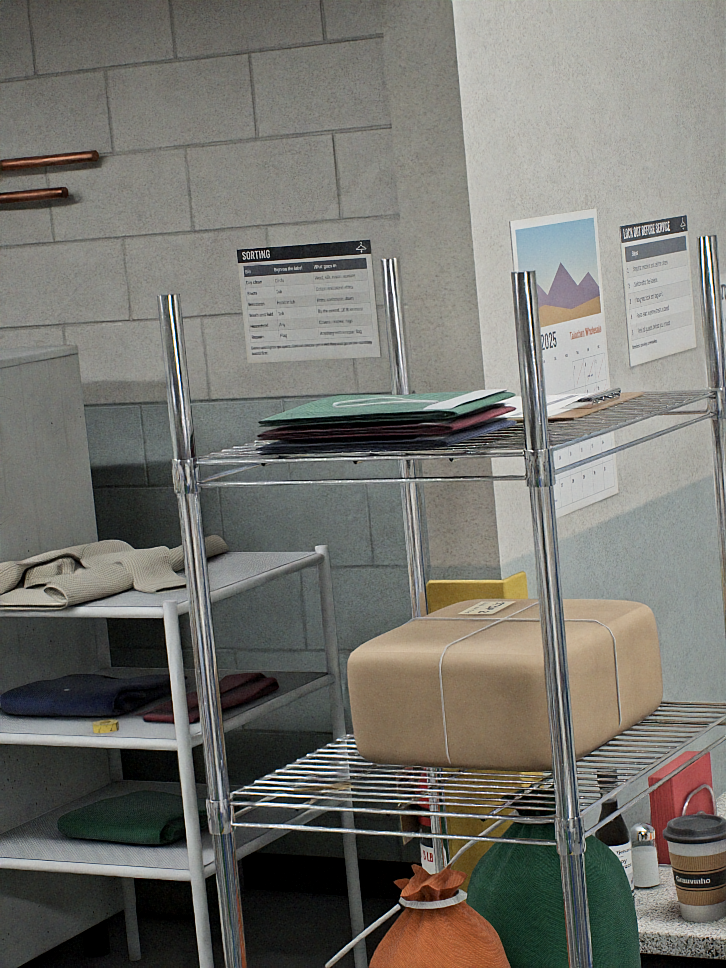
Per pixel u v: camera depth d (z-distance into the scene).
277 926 5.772
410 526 3.136
